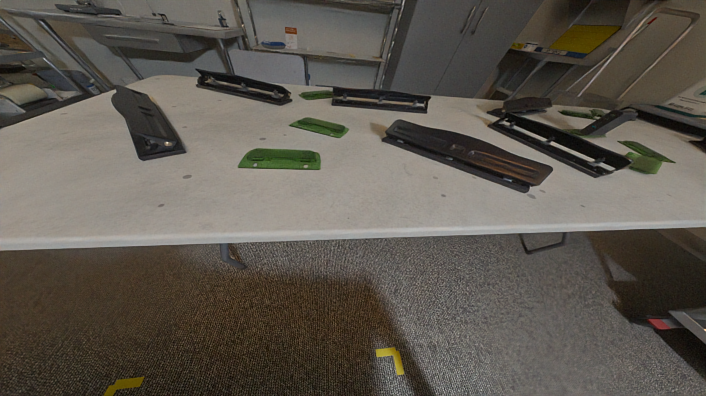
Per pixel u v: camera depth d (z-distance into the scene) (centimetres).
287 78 93.8
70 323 62.9
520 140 47.8
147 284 73.5
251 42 174.1
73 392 52.3
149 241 20.5
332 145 37.9
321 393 56.6
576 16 163.7
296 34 168.8
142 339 61.6
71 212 21.1
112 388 53.4
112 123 36.1
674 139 62.5
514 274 91.5
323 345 64.9
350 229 23.2
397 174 32.6
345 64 195.6
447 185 31.6
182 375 56.6
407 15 144.1
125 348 59.7
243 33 144.6
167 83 55.8
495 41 153.1
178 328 64.5
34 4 144.2
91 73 146.2
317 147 36.8
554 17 174.0
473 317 75.8
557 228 27.7
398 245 97.4
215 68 190.4
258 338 64.6
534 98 65.0
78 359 57.0
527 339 71.9
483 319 75.6
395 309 75.2
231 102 49.6
